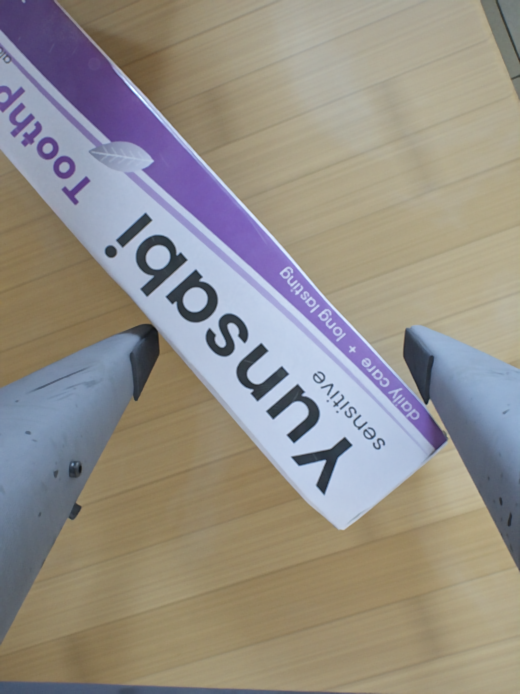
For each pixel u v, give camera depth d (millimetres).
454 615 170
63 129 154
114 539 184
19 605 83
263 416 144
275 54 183
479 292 172
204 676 178
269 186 182
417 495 172
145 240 149
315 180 180
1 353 191
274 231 181
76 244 190
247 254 146
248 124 184
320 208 180
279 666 176
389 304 176
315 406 142
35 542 86
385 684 171
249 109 184
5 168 194
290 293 144
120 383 132
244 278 146
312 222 180
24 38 157
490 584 169
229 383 146
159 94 188
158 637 181
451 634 169
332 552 175
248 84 184
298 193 181
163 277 148
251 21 185
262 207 182
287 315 144
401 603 172
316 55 182
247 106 184
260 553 178
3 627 77
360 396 141
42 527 89
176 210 149
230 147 184
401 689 171
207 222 147
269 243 145
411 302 175
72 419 105
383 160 178
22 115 156
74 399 110
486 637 168
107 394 122
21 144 155
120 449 185
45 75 155
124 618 182
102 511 185
